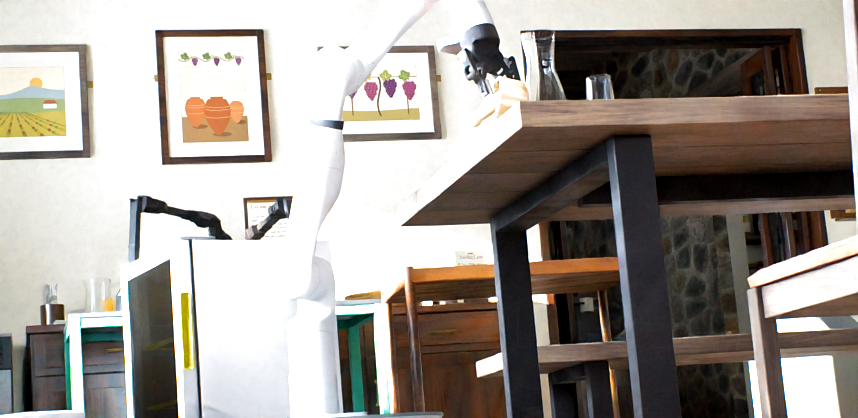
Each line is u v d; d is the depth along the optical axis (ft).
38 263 21.127
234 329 13.833
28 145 21.367
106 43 21.920
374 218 22.345
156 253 14.175
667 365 8.654
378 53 10.582
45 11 21.805
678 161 9.739
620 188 8.790
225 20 22.388
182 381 13.526
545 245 22.836
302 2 22.710
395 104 22.712
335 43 22.709
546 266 15.357
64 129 21.522
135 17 22.088
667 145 9.241
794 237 24.491
